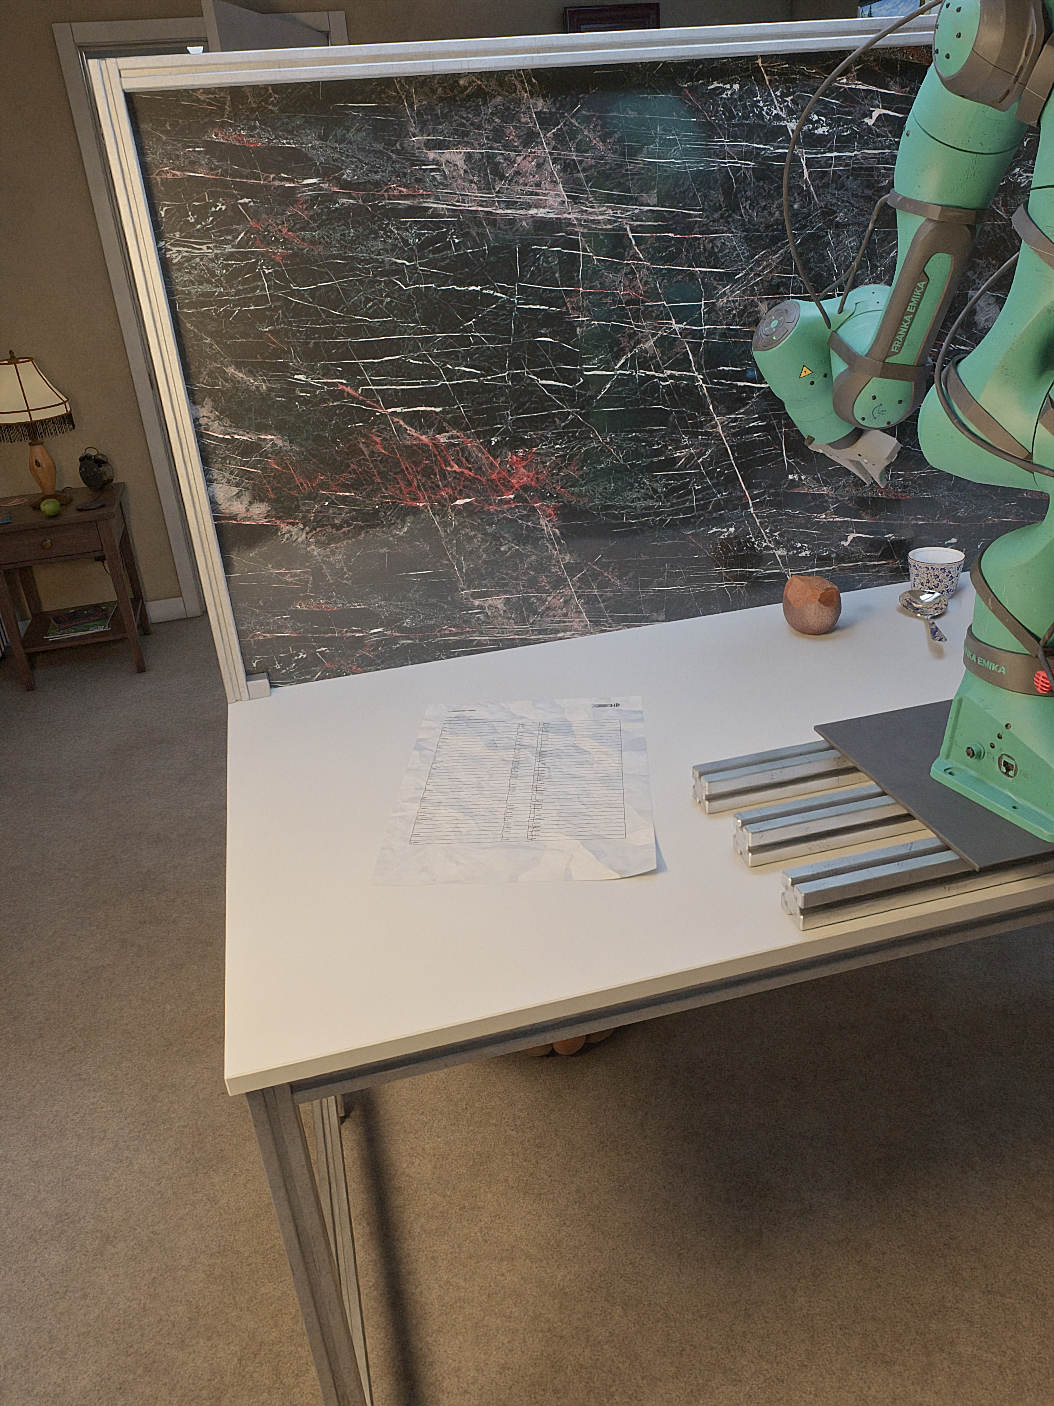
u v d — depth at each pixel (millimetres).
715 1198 1610
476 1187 1661
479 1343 1433
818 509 1596
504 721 1342
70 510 3524
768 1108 1759
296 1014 876
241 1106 1852
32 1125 1849
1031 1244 1502
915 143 1026
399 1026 854
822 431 1329
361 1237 1596
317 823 1151
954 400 940
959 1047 1848
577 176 1322
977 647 1002
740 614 1615
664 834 1079
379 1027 855
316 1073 837
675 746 1248
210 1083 1907
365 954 941
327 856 1090
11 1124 1855
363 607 1481
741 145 1356
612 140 1316
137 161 1183
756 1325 1426
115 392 3829
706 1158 1678
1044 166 841
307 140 1234
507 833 1102
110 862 2608
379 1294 1509
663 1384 1365
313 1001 889
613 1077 1847
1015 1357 1362
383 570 1466
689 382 1466
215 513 1379
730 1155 1679
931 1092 1763
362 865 1070
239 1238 1611
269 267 1278
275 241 1268
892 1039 1878
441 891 1019
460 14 3638
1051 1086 1755
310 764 1277
